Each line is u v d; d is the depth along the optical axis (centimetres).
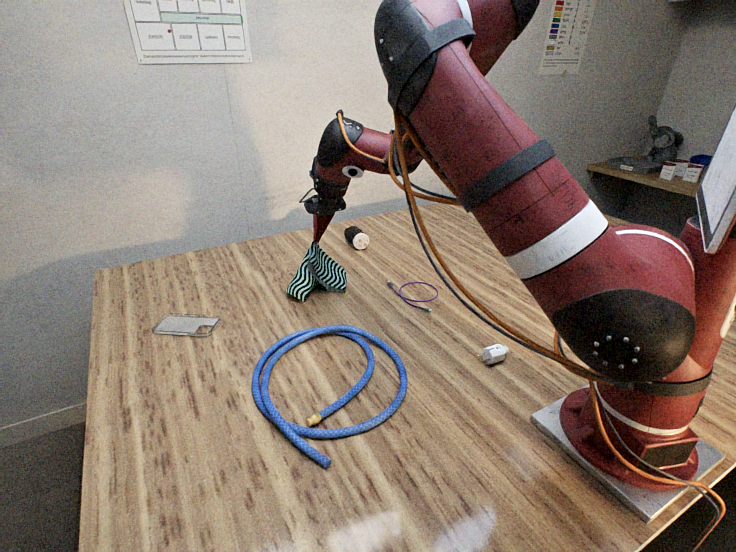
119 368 87.4
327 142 82.2
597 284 39.8
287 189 167.1
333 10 144.7
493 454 69.1
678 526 133.7
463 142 41.1
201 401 79.3
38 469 151.2
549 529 58.4
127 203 141.9
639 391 59.9
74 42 116.7
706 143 241.3
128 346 93.9
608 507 61.2
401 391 79.7
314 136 162.3
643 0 211.4
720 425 74.6
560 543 56.7
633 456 61.2
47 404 160.9
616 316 40.0
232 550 55.8
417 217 51.1
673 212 265.5
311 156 165.5
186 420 75.3
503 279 121.5
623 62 225.3
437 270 52.0
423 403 79.0
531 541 56.9
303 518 59.6
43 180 127.9
